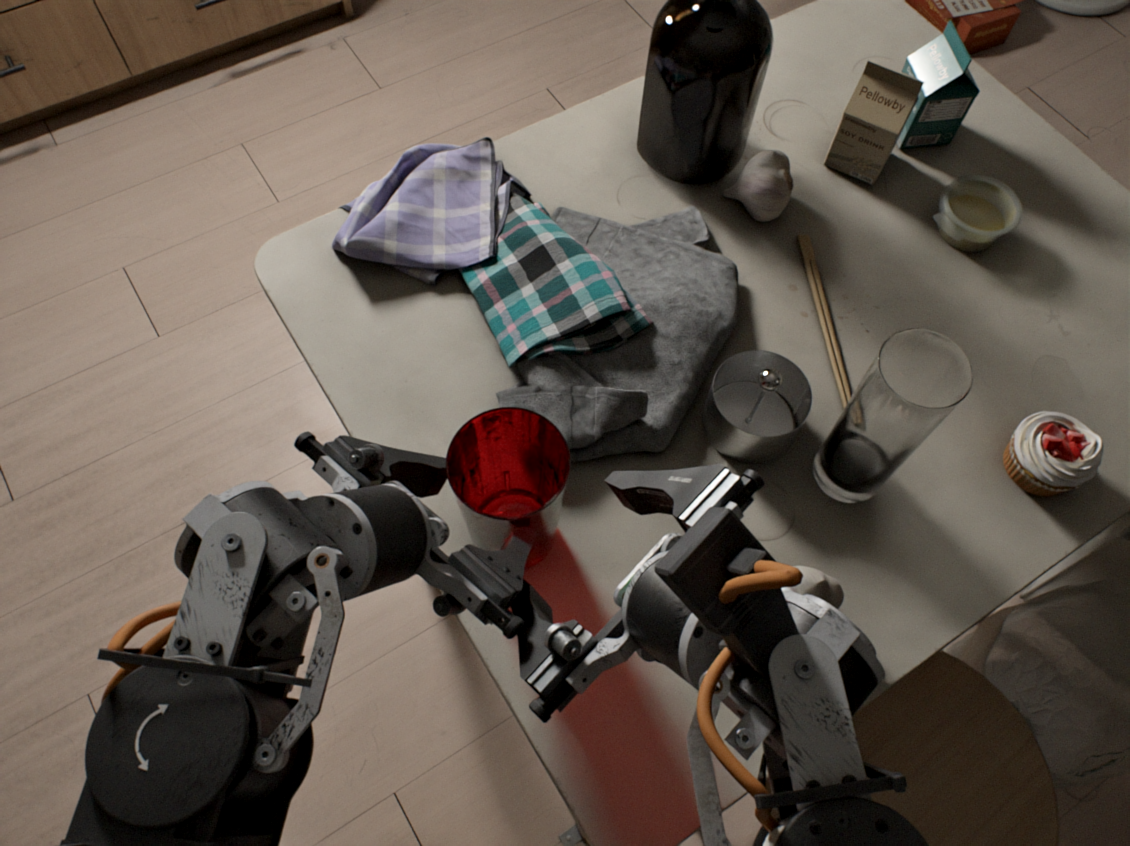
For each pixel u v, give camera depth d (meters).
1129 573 1.207
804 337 0.780
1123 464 0.733
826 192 0.860
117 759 0.336
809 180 0.866
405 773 1.271
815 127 0.900
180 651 0.356
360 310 0.775
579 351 0.719
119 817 0.328
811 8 0.985
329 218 0.822
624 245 0.807
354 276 0.792
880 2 0.994
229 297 1.640
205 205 1.738
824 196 0.857
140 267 1.664
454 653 1.352
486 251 0.775
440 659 1.347
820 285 0.801
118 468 1.473
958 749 0.883
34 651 1.331
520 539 0.548
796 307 0.795
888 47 0.960
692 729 0.359
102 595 1.374
